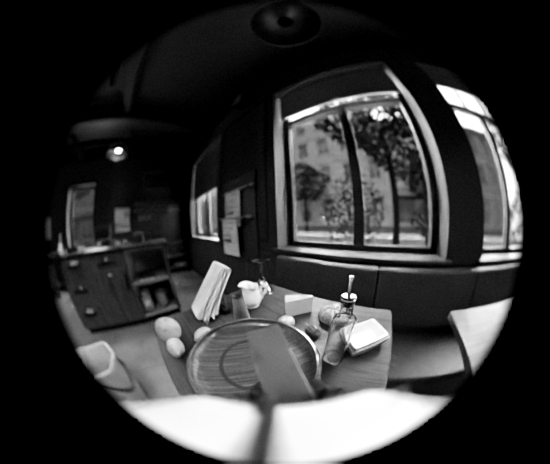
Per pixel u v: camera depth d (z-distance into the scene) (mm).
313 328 334
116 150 546
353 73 503
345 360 217
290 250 1004
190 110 1270
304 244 1125
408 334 394
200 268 2424
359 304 620
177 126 1298
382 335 233
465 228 281
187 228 2786
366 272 625
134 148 1426
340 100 677
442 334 234
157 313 950
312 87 770
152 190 2143
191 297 1640
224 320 401
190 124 1438
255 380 154
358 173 802
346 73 533
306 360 206
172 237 2665
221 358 200
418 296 420
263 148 1101
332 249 961
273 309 489
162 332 211
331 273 744
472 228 239
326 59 516
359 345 238
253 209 1215
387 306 521
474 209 216
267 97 1007
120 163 1266
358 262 736
